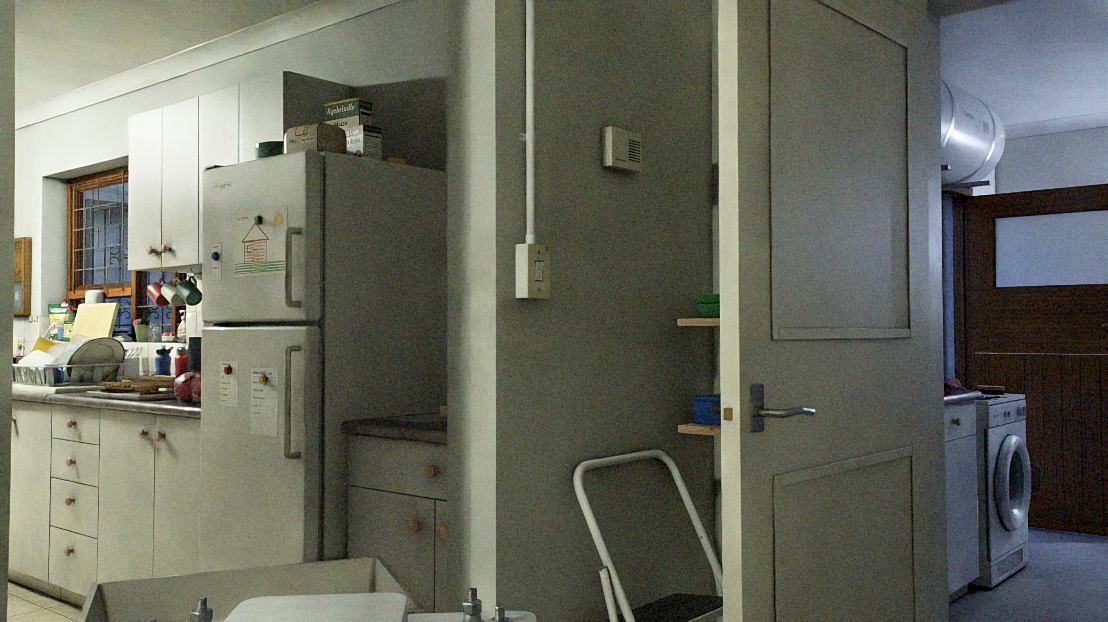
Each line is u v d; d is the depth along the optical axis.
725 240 1.704
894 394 2.165
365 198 3.015
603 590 2.105
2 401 1.307
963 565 4.106
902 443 2.192
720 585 2.392
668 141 2.569
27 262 5.781
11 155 1.322
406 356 3.131
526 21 2.124
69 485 4.097
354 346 2.971
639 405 2.443
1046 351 5.634
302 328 2.855
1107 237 5.467
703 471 2.672
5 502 1.308
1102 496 5.441
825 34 1.947
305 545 2.827
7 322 1.313
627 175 2.422
